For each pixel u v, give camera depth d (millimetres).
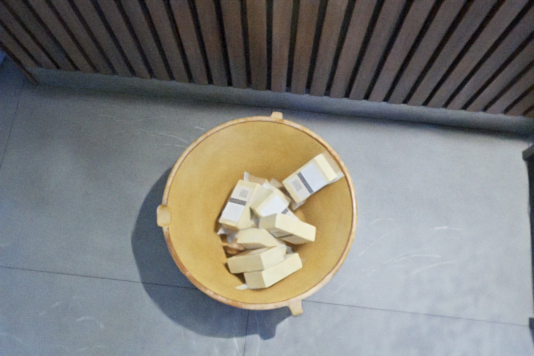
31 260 1147
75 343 1096
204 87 1190
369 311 1117
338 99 1173
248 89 1174
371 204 1187
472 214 1181
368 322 1111
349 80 1106
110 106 1257
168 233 982
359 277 1139
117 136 1234
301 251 1095
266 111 1255
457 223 1175
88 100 1262
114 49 1046
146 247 1156
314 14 852
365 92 1111
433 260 1150
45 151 1223
